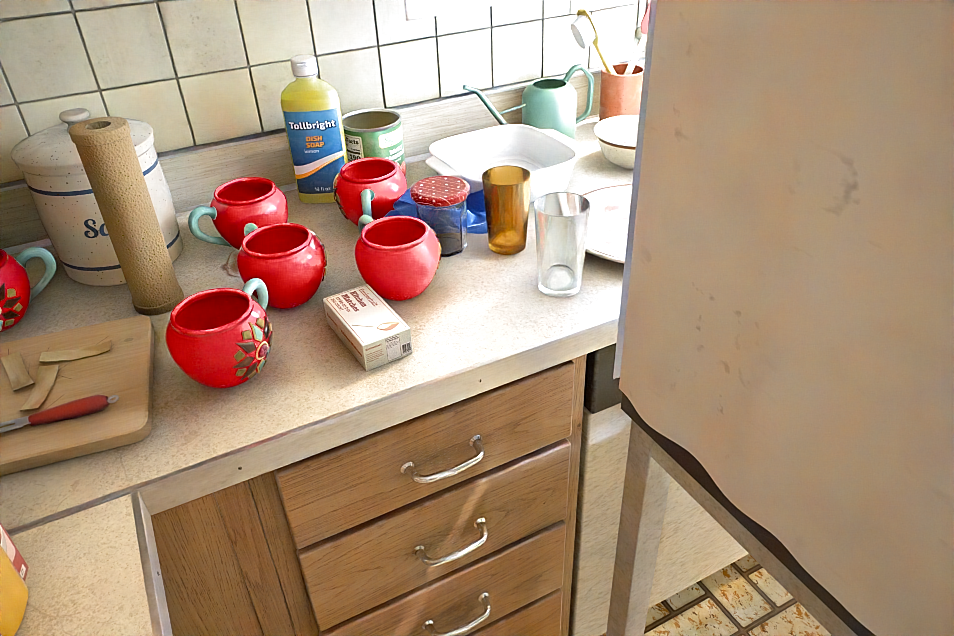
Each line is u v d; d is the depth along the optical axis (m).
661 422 0.750
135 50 1.065
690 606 1.585
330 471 0.838
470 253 1.062
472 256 1.055
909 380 0.474
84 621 0.588
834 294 0.508
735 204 0.574
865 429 0.517
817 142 0.480
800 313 0.536
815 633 1.525
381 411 0.804
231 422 0.778
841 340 0.517
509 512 1.046
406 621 1.061
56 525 0.670
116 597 0.605
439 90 1.330
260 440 0.753
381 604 1.028
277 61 1.171
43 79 1.030
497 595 1.143
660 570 1.393
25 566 0.624
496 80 1.370
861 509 0.542
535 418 0.967
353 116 1.243
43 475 0.723
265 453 0.756
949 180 0.413
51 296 1.002
